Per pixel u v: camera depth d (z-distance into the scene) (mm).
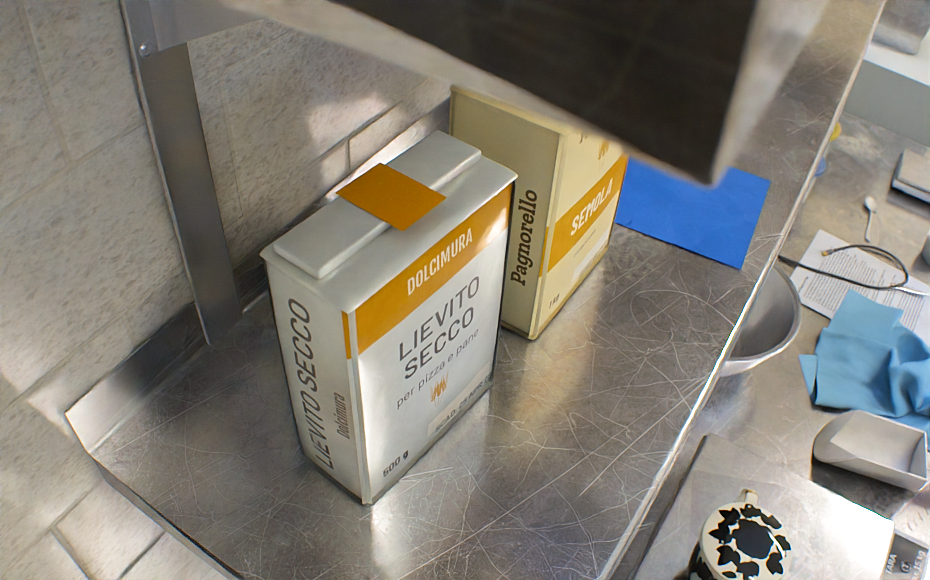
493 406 473
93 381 419
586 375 492
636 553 914
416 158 365
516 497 429
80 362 404
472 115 423
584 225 488
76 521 451
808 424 1056
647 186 630
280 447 445
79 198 360
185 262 442
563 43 99
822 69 803
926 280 1281
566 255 485
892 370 1056
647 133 100
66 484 430
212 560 412
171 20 337
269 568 392
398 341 350
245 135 448
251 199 479
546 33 99
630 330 521
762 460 925
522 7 99
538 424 465
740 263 571
